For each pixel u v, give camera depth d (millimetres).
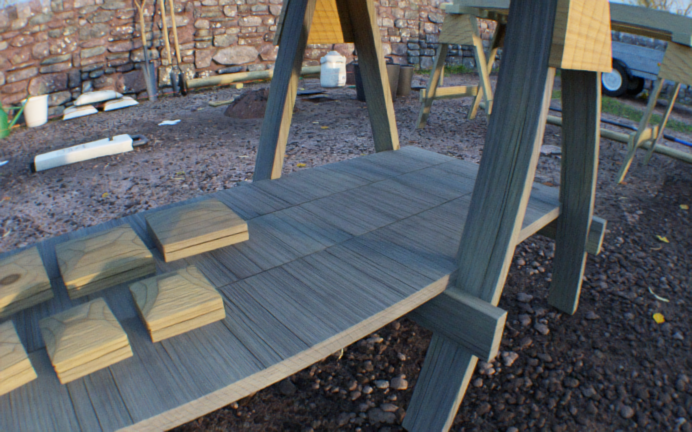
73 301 442
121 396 318
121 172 1782
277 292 489
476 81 5480
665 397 567
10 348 303
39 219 1297
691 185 1712
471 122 2798
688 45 1222
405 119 2815
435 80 2385
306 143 2199
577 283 800
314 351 407
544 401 631
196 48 4544
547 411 608
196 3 4329
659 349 700
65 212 1358
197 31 4453
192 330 416
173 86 4049
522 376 693
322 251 582
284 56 830
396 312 477
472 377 705
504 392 663
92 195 1510
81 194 1530
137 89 4186
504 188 497
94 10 3589
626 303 866
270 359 384
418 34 6784
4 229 1198
